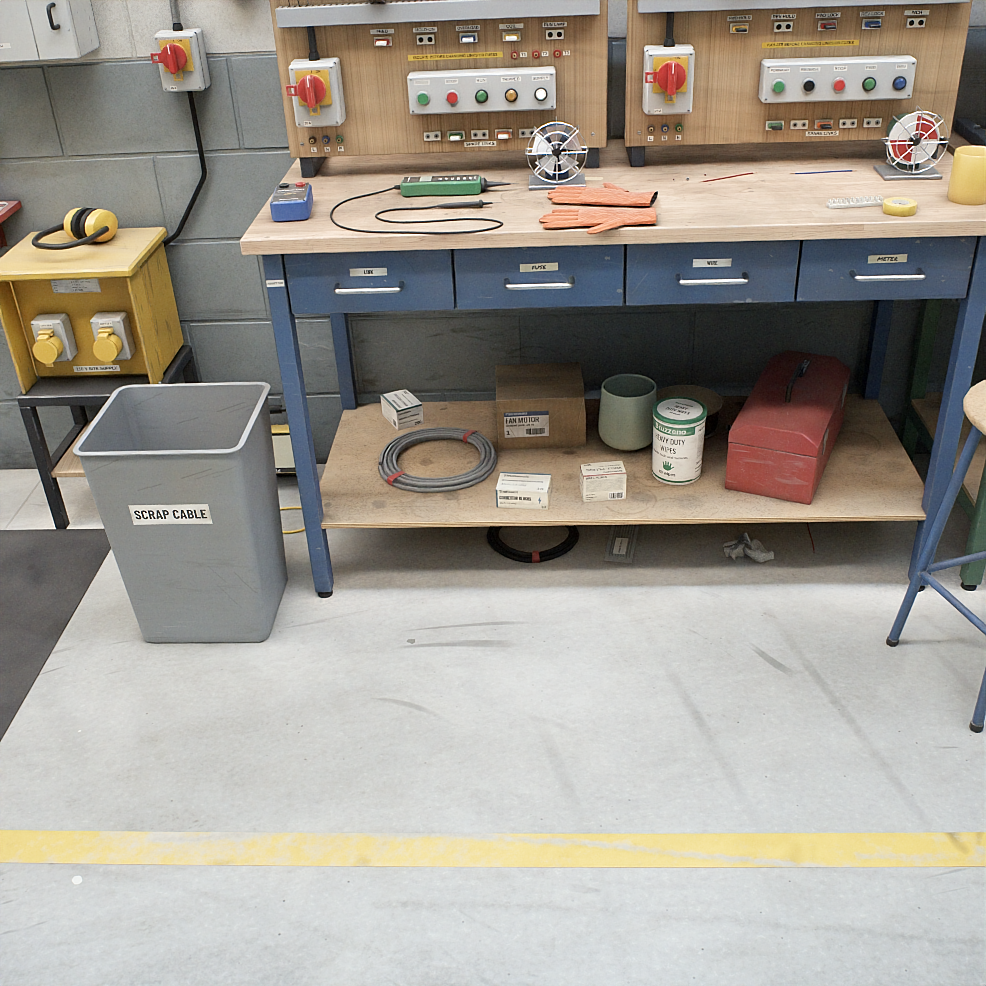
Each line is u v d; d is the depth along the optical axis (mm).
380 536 2843
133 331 2716
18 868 1980
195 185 2749
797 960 1756
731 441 2492
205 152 2707
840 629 2448
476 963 1779
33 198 2783
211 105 2642
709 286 2177
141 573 2392
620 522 2479
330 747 2208
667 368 2966
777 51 2272
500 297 2207
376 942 1820
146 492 2268
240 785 2131
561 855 1955
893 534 2750
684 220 2110
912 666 2334
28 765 2199
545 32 2272
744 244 2128
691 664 2372
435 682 2359
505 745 2192
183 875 1953
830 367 2676
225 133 2676
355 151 2419
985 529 2447
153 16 2538
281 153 2698
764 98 2276
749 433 2462
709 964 1758
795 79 2253
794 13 2232
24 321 2713
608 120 2627
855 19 2233
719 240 2089
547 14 2216
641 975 1747
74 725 2292
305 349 2979
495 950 1798
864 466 2622
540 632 2486
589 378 2991
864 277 2112
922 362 2844
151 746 2231
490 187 2347
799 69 2242
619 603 2563
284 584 2654
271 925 1857
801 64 2237
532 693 2317
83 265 2563
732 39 2264
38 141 2703
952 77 2284
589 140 2386
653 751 2160
